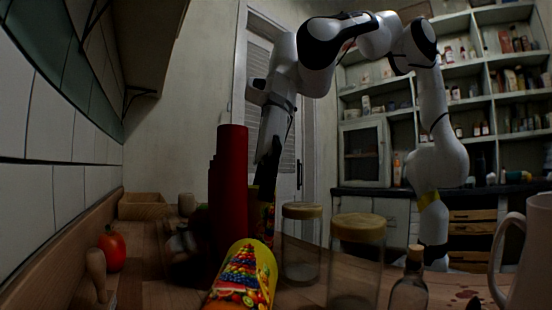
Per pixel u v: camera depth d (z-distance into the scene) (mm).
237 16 1175
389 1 1664
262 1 1351
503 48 522
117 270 206
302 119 1813
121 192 595
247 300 136
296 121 1778
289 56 426
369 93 1844
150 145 794
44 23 51
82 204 203
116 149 532
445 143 367
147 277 229
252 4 1257
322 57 338
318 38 327
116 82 440
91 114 247
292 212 280
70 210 151
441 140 379
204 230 433
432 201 411
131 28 333
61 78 113
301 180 1717
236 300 131
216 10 1068
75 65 147
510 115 602
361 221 193
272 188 356
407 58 454
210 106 1038
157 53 465
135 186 727
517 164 532
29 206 50
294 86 426
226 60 1119
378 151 1686
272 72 421
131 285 193
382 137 1549
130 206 473
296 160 1750
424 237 413
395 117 1560
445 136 371
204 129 1008
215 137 1054
